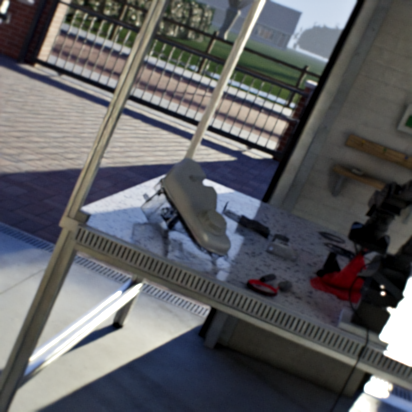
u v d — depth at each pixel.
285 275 2.556
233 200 3.358
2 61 10.295
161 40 10.459
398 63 3.620
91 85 10.694
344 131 3.700
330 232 3.439
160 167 7.482
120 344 3.530
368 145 3.678
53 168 6.037
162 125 9.970
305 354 3.880
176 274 2.264
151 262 2.275
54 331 3.421
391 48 3.616
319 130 3.714
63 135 7.301
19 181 5.385
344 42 3.645
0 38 10.929
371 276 2.247
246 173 8.822
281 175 3.776
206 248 2.382
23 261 4.052
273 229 3.111
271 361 3.912
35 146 6.504
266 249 2.756
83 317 3.067
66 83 10.463
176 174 2.464
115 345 3.502
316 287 2.534
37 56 10.840
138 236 2.393
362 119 3.680
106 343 3.489
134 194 2.859
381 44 3.620
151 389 3.233
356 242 2.511
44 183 5.558
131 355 3.464
